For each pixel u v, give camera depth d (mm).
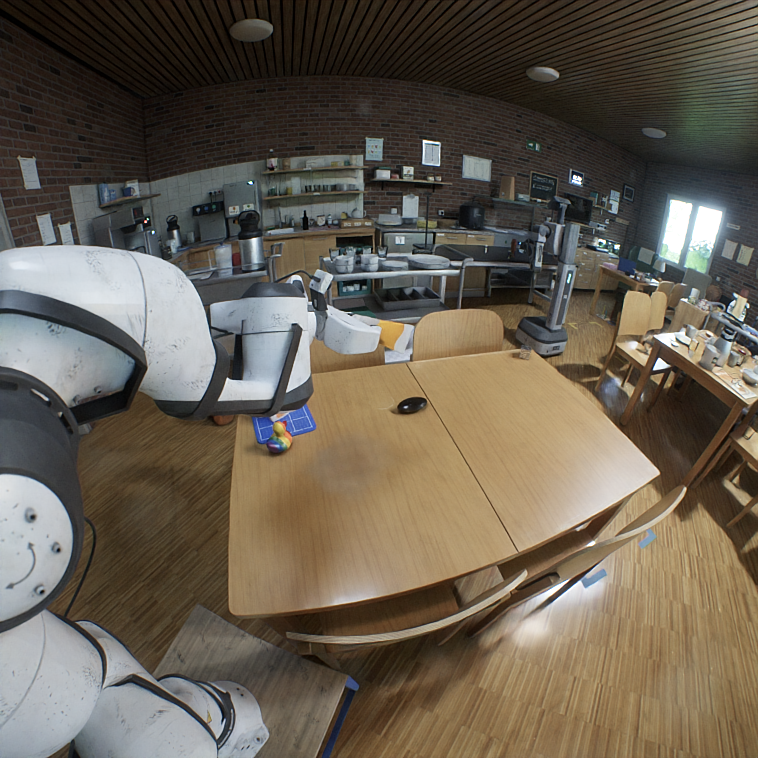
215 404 276
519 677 774
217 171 2984
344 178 3443
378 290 2307
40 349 107
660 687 583
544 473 757
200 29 1261
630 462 754
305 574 548
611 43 1165
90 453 1635
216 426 1971
